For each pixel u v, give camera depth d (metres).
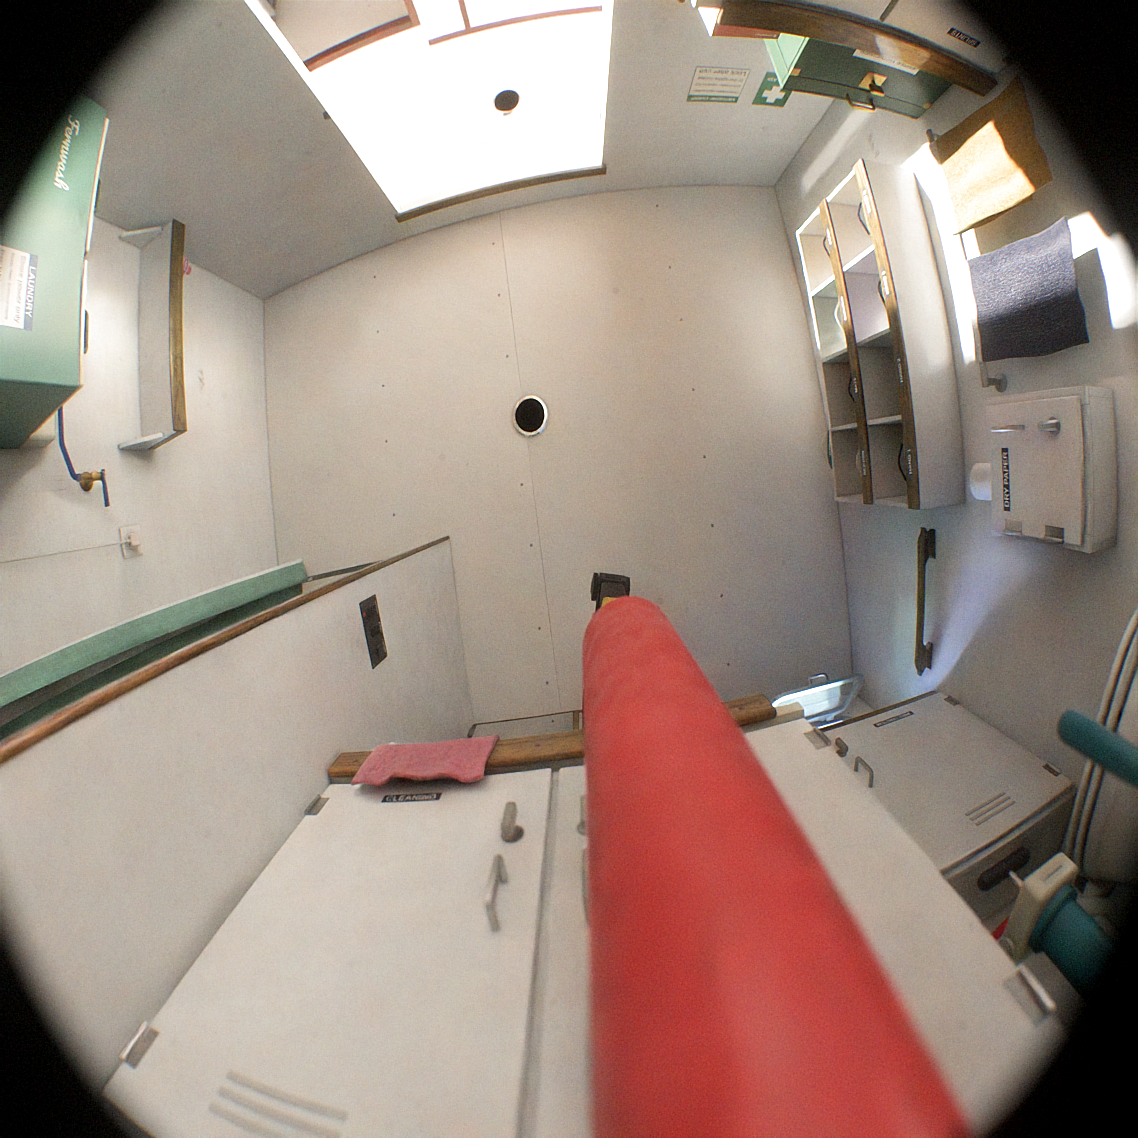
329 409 1.773
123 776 0.327
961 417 0.894
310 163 1.045
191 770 0.434
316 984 0.343
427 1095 0.245
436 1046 0.288
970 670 0.963
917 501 0.941
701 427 1.699
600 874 0.228
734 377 1.676
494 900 0.455
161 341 1.001
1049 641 0.661
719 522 1.714
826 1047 0.088
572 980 0.348
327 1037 0.287
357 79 1.524
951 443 0.911
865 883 0.352
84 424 0.812
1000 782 0.678
